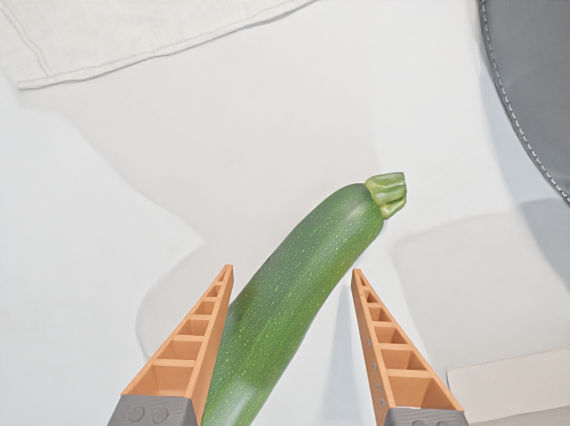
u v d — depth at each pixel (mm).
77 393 205
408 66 167
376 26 164
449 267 182
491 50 159
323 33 166
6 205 188
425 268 183
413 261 182
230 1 163
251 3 162
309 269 146
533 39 133
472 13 161
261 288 153
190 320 131
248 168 178
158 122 177
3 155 183
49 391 206
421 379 109
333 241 145
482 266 181
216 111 174
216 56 170
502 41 150
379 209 149
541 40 129
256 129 175
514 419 185
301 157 176
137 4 165
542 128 150
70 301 196
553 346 187
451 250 181
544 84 136
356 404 198
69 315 197
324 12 164
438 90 168
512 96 157
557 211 175
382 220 150
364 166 175
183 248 187
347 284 186
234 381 146
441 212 178
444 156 173
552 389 187
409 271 183
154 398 100
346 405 198
